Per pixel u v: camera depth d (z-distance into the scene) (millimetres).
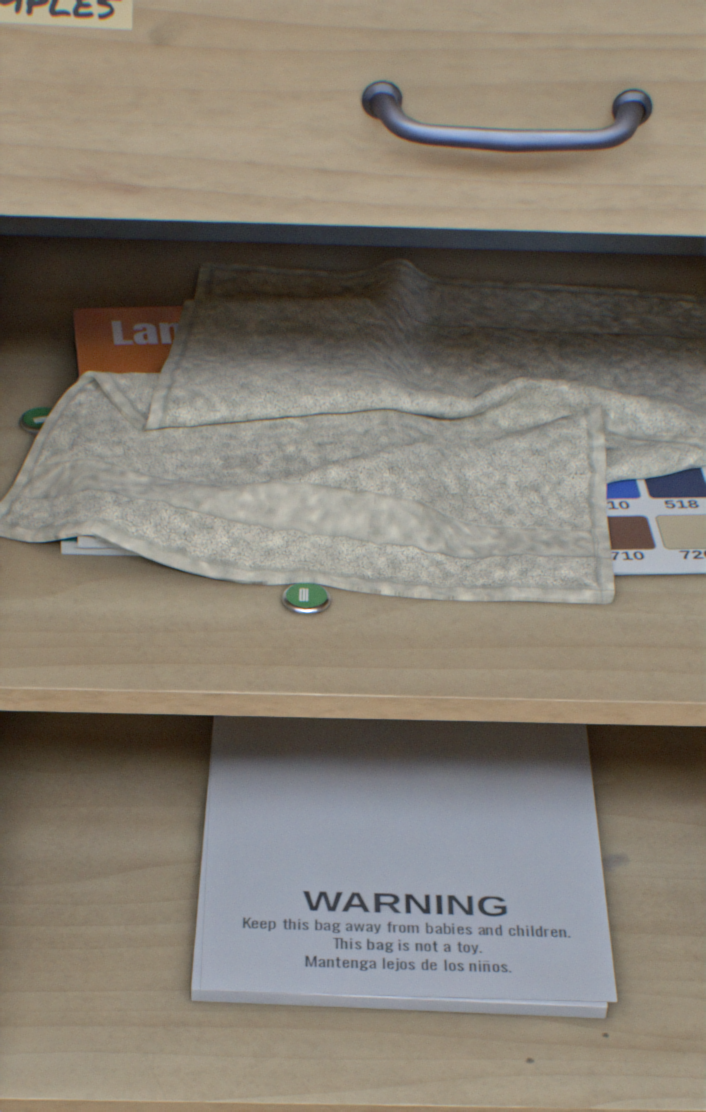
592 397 1940
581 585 1813
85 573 1810
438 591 1805
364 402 1901
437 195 1468
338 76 1423
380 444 1880
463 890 2110
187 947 2069
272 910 2084
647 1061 2000
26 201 1466
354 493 1815
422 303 2072
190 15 1400
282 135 1444
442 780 2207
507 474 1875
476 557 1832
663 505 1889
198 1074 1971
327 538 1819
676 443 1917
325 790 2191
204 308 2006
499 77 1425
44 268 2101
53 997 2023
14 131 1440
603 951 2066
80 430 1882
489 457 1878
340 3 1397
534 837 2160
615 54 1418
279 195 1467
